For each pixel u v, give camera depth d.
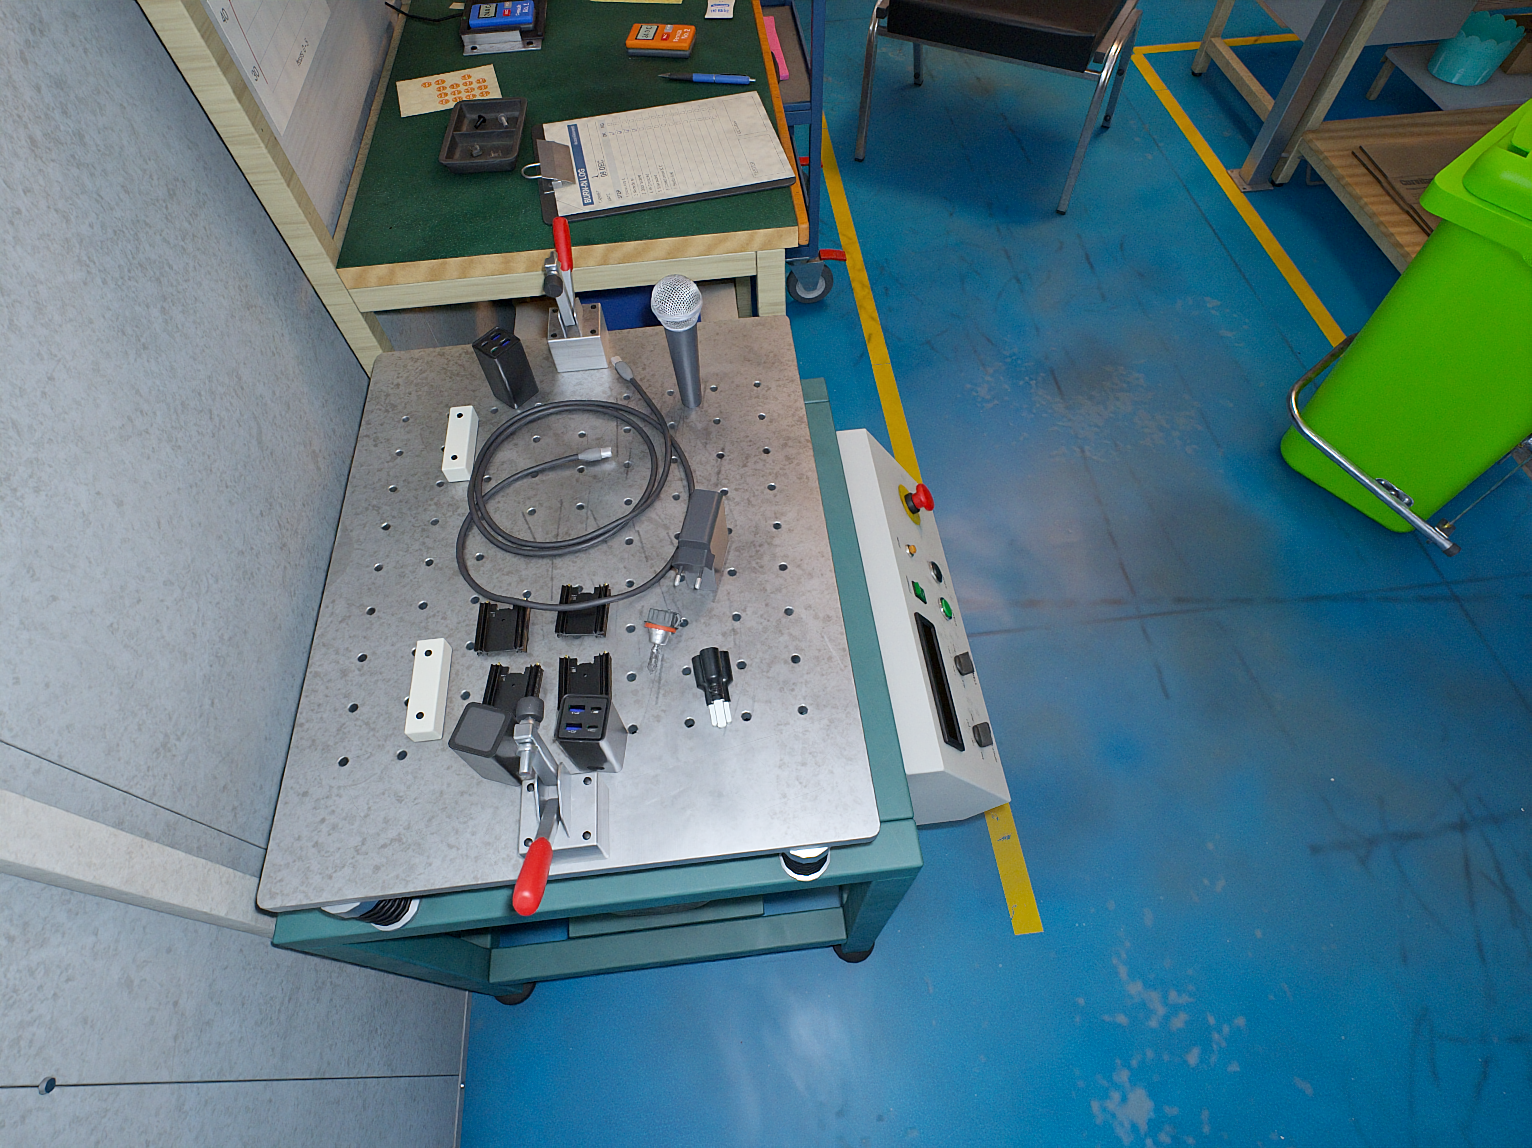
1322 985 1.256
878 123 2.598
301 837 0.650
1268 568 1.663
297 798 0.668
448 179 1.019
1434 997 1.242
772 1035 1.241
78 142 0.657
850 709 0.696
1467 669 1.531
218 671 0.760
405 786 0.670
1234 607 1.616
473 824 0.652
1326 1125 1.161
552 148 1.022
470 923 0.733
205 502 0.767
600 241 0.942
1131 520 1.737
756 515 0.810
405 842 0.646
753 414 0.883
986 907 1.330
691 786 0.663
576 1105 1.200
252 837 0.784
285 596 0.884
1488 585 1.626
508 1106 1.202
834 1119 1.181
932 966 1.286
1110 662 1.560
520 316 1.858
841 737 0.682
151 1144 0.623
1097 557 1.689
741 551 0.787
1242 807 1.405
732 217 0.960
